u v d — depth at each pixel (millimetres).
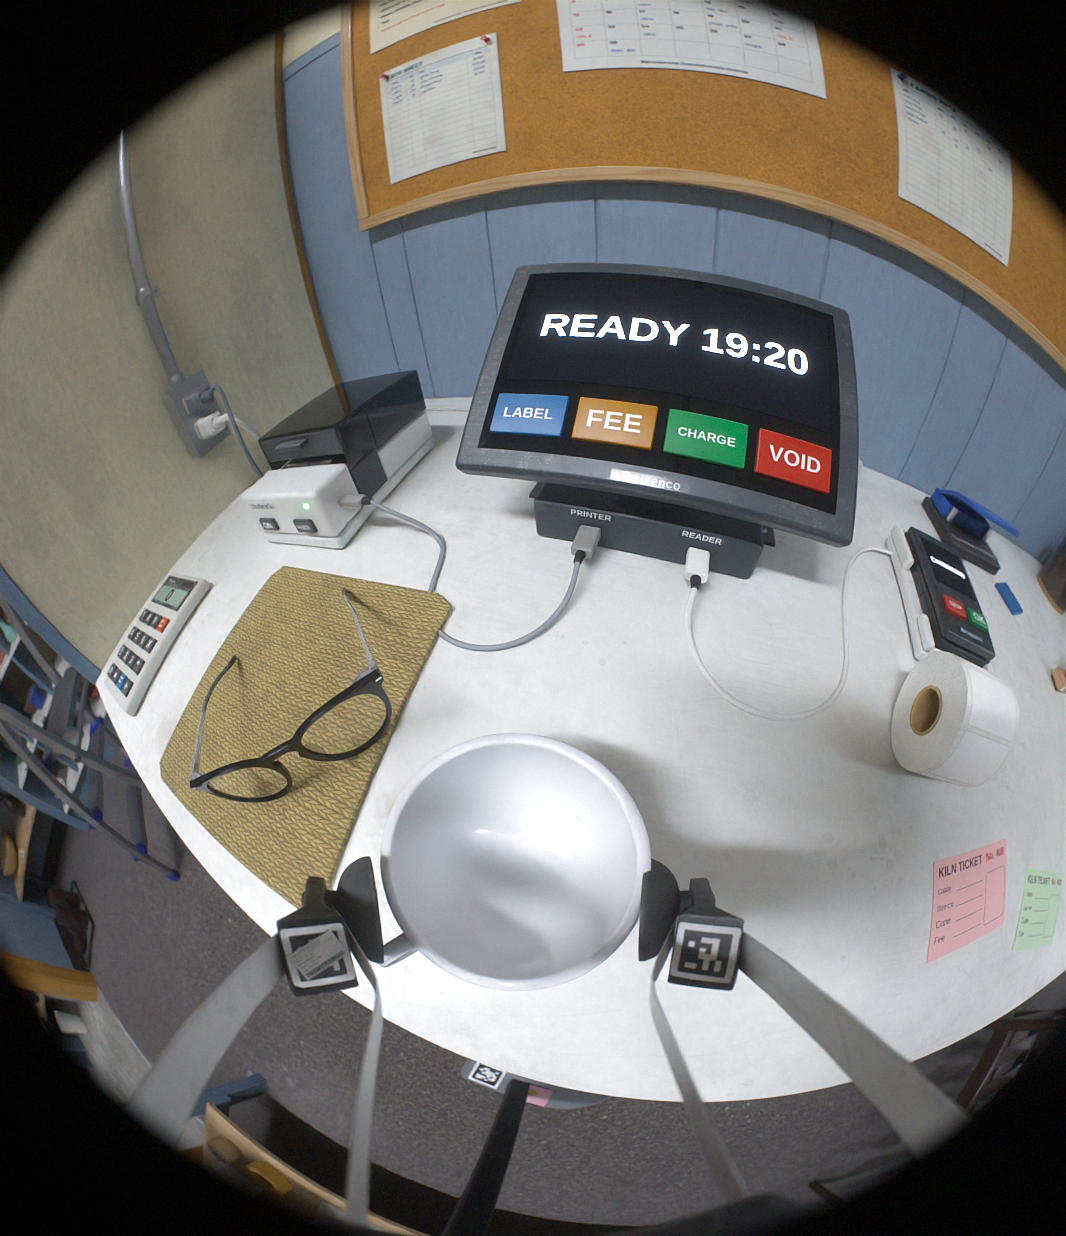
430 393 529
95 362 118
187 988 363
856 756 171
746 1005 100
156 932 451
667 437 201
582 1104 290
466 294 380
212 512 380
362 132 142
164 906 529
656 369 201
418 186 234
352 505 278
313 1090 274
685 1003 107
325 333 456
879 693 193
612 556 278
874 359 269
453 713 209
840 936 111
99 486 193
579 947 103
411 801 125
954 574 206
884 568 262
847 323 159
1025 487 228
